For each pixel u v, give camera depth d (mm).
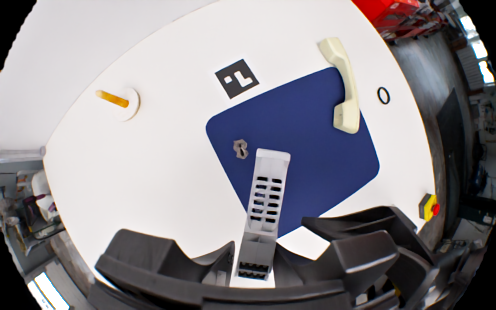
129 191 354
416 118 389
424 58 1309
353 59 375
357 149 372
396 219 92
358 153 373
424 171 393
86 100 343
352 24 375
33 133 231
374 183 380
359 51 376
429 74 1311
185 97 358
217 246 364
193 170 361
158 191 357
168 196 358
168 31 353
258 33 364
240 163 361
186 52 357
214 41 359
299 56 368
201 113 360
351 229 109
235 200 365
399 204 387
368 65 378
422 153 391
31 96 150
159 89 355
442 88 1335
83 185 345
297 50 368
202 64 359
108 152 350
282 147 364
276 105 363
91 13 158
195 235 362
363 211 124
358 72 376
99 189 349
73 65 236
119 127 351
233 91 362
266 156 125
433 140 1310
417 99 1289
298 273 61
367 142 374
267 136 362
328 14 372
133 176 354
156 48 353
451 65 1390
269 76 366
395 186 385
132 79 351
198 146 361
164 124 357
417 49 1300
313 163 367
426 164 393
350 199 377
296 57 368
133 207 354
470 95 1355
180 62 356
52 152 335
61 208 338
